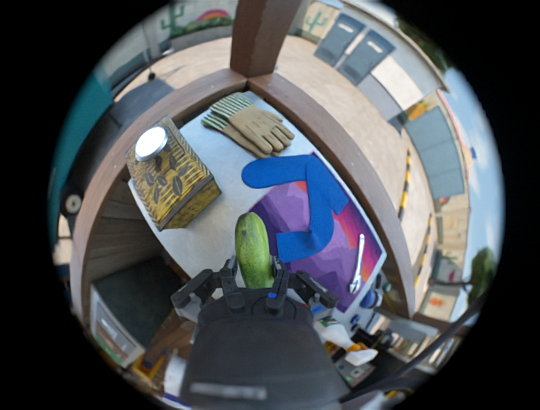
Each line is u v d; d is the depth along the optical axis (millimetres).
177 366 104
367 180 399
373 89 2096
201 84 277
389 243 414
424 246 2843
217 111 275
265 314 70
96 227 147
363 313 465
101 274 193
